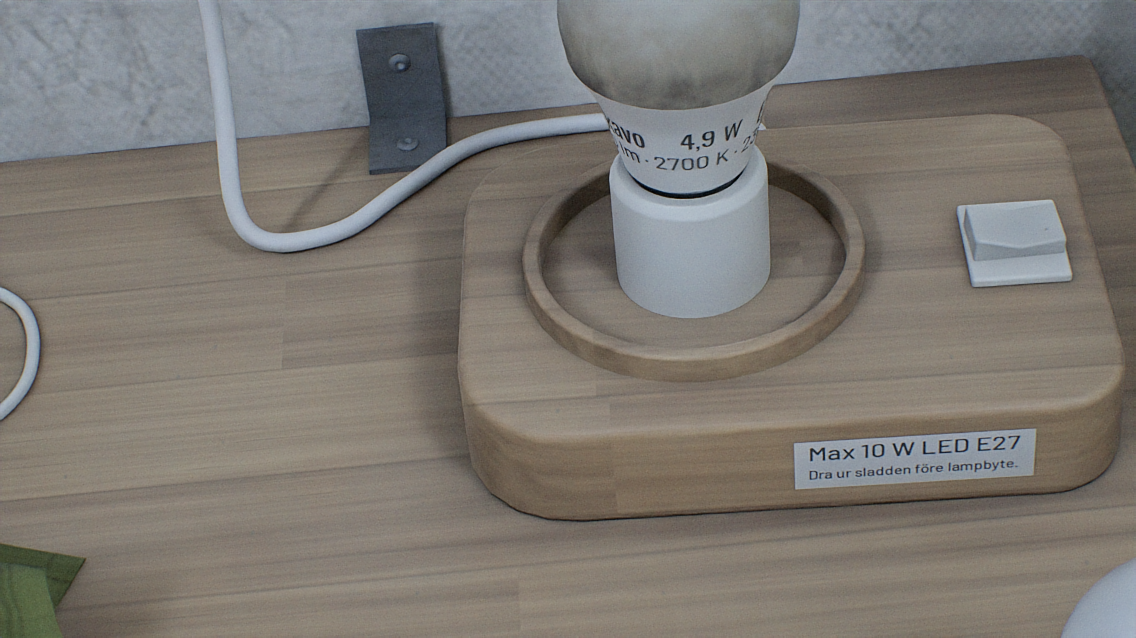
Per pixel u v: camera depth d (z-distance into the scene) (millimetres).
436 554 620
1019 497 618
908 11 753
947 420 599
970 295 630
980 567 601
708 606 598
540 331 633
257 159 756
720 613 596
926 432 602
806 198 665
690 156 599
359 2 740
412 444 652
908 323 624
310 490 642
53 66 749
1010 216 643
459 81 761
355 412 663
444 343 682
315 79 758
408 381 671
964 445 604
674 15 564
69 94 756
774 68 584
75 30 741
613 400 611
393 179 743
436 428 656
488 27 749
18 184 757
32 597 574
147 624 610
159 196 746
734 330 627
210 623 608
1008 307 625
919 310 627
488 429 615
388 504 635
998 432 601
